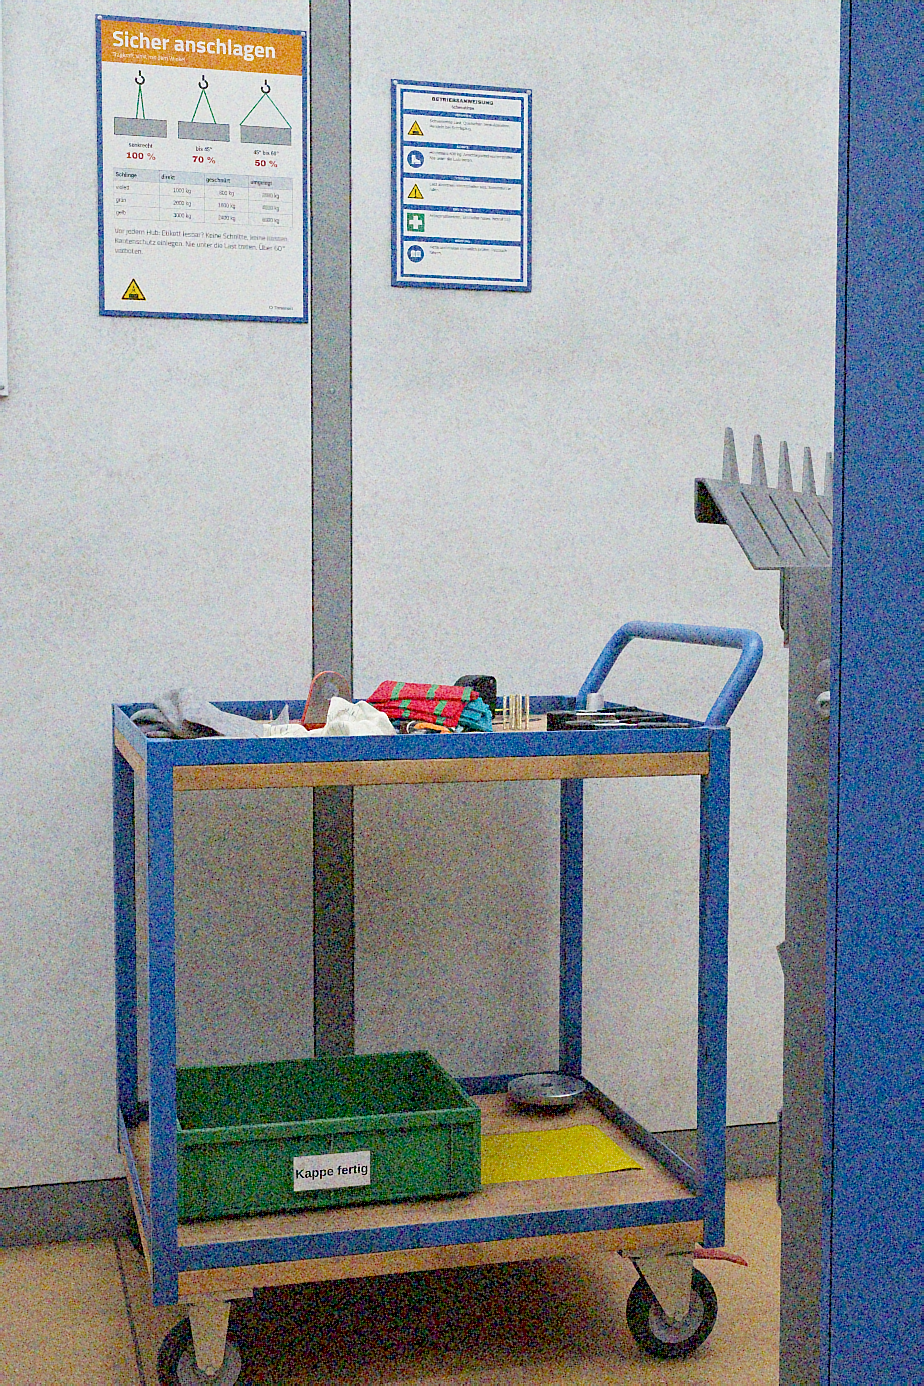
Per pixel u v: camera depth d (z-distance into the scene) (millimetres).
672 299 2877
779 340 2930
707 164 2877
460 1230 2192
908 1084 254
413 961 2839
